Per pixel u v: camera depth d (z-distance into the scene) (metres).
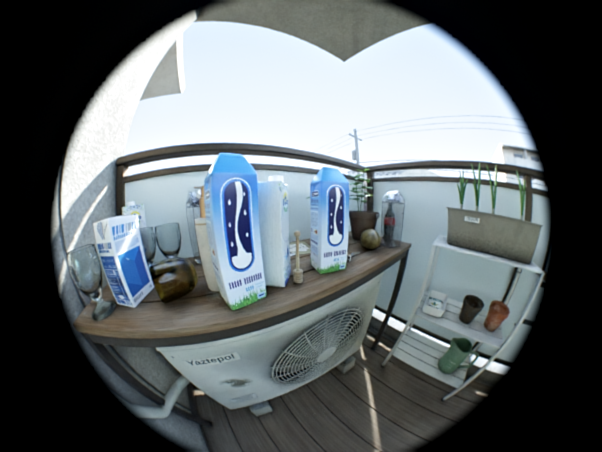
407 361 0.414
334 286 0.284
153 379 0.142
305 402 0.381
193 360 0.189
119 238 0.125
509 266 0.172
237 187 0.186
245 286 0.214
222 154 0.177
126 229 0.145
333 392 0.430
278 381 0.344
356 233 0.616
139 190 0.300
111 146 0.141
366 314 0.535
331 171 0.311
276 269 0.273
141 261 0.184
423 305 0.464
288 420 0.272
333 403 0.362
